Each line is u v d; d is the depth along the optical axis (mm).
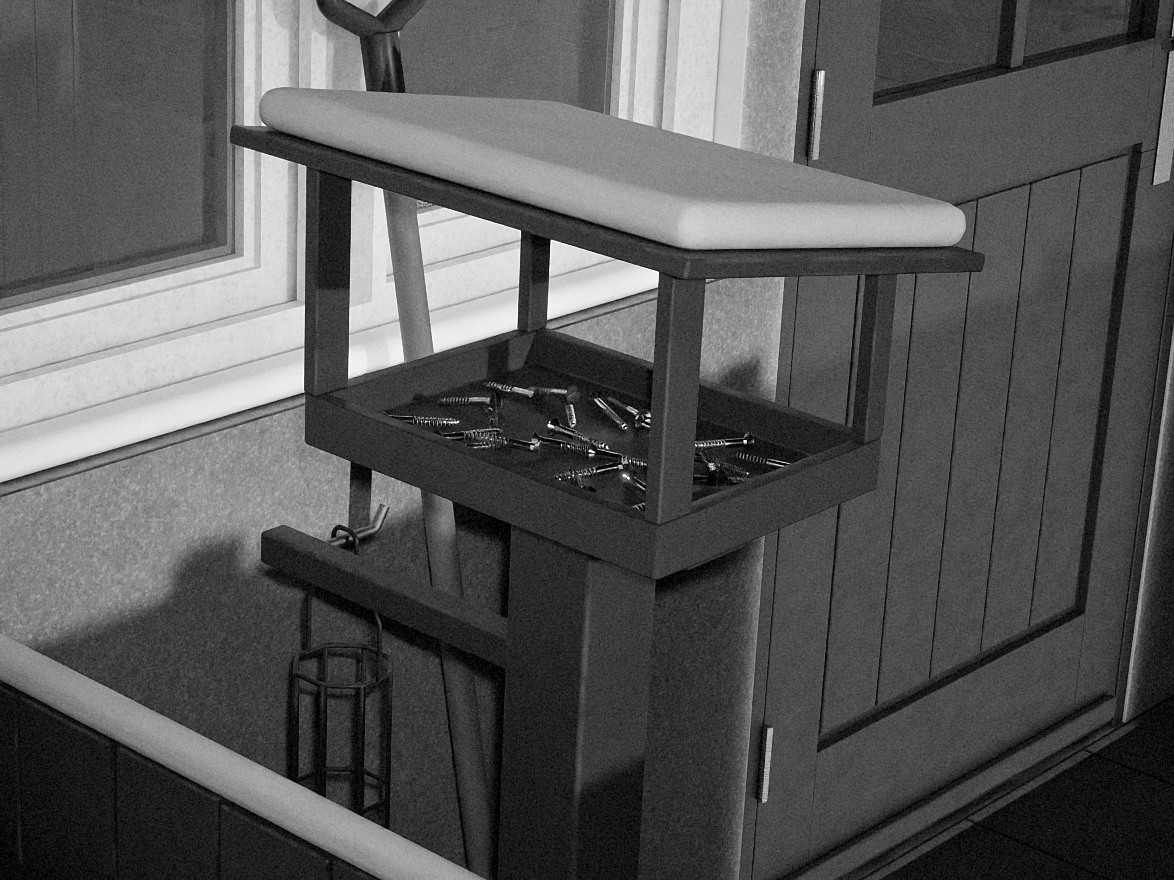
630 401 1806
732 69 2854
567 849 1769
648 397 1808
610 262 2793
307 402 1723
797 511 1645
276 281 2494
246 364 2440
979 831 3626
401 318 2470
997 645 3641
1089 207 3498
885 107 3069
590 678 1726
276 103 1647
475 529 2712
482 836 2574
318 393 1718
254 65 2413
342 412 1702
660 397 1516
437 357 1801
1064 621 3750
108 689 1778
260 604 2505
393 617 1867
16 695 1829
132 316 2373
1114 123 3472
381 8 2465
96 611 2351
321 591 2564
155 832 1755
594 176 1497
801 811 3345
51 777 1821
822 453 1665
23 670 1810
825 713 3341
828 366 3124
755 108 2876
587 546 1583
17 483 2226
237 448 2428
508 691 1771
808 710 3294
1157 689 4012
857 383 1675
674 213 1453
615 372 1823
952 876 3507
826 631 3276
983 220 3310
